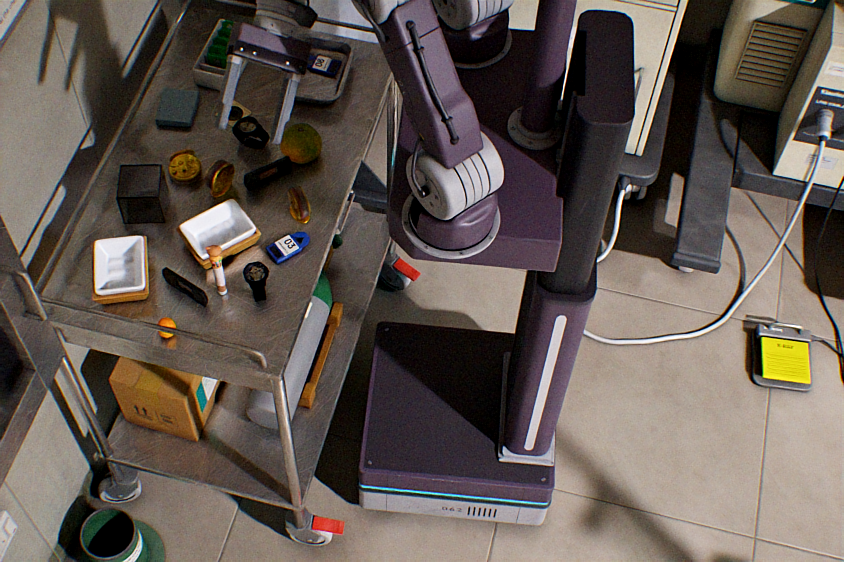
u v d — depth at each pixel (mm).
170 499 2709
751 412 2876
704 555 2667
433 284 3063
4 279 1569
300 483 2463
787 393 2908
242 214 2063
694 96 3459
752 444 2827
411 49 1476
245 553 2642
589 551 2666
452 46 1847
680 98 3453
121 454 2489
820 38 2759
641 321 3016
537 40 1622
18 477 2264
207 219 2068
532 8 2763
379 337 2687
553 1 1547
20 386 1722
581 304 1979
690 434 2838
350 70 2329
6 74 1866
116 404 2721
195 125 2238
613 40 1697
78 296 2016
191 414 2414
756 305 3052
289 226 2111
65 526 2571
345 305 2714
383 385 2617
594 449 2809
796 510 2734
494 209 1646
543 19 1583
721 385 2916
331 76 2313
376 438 2543
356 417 2841
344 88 2301
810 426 2858
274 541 2659
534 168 1756
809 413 2878
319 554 2645
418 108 1527
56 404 2370
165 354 2040
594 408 2871
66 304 1948
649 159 3093
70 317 1992
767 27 2878
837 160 2906
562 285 1960
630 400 2886
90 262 2056
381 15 1453
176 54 2341
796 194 3034
